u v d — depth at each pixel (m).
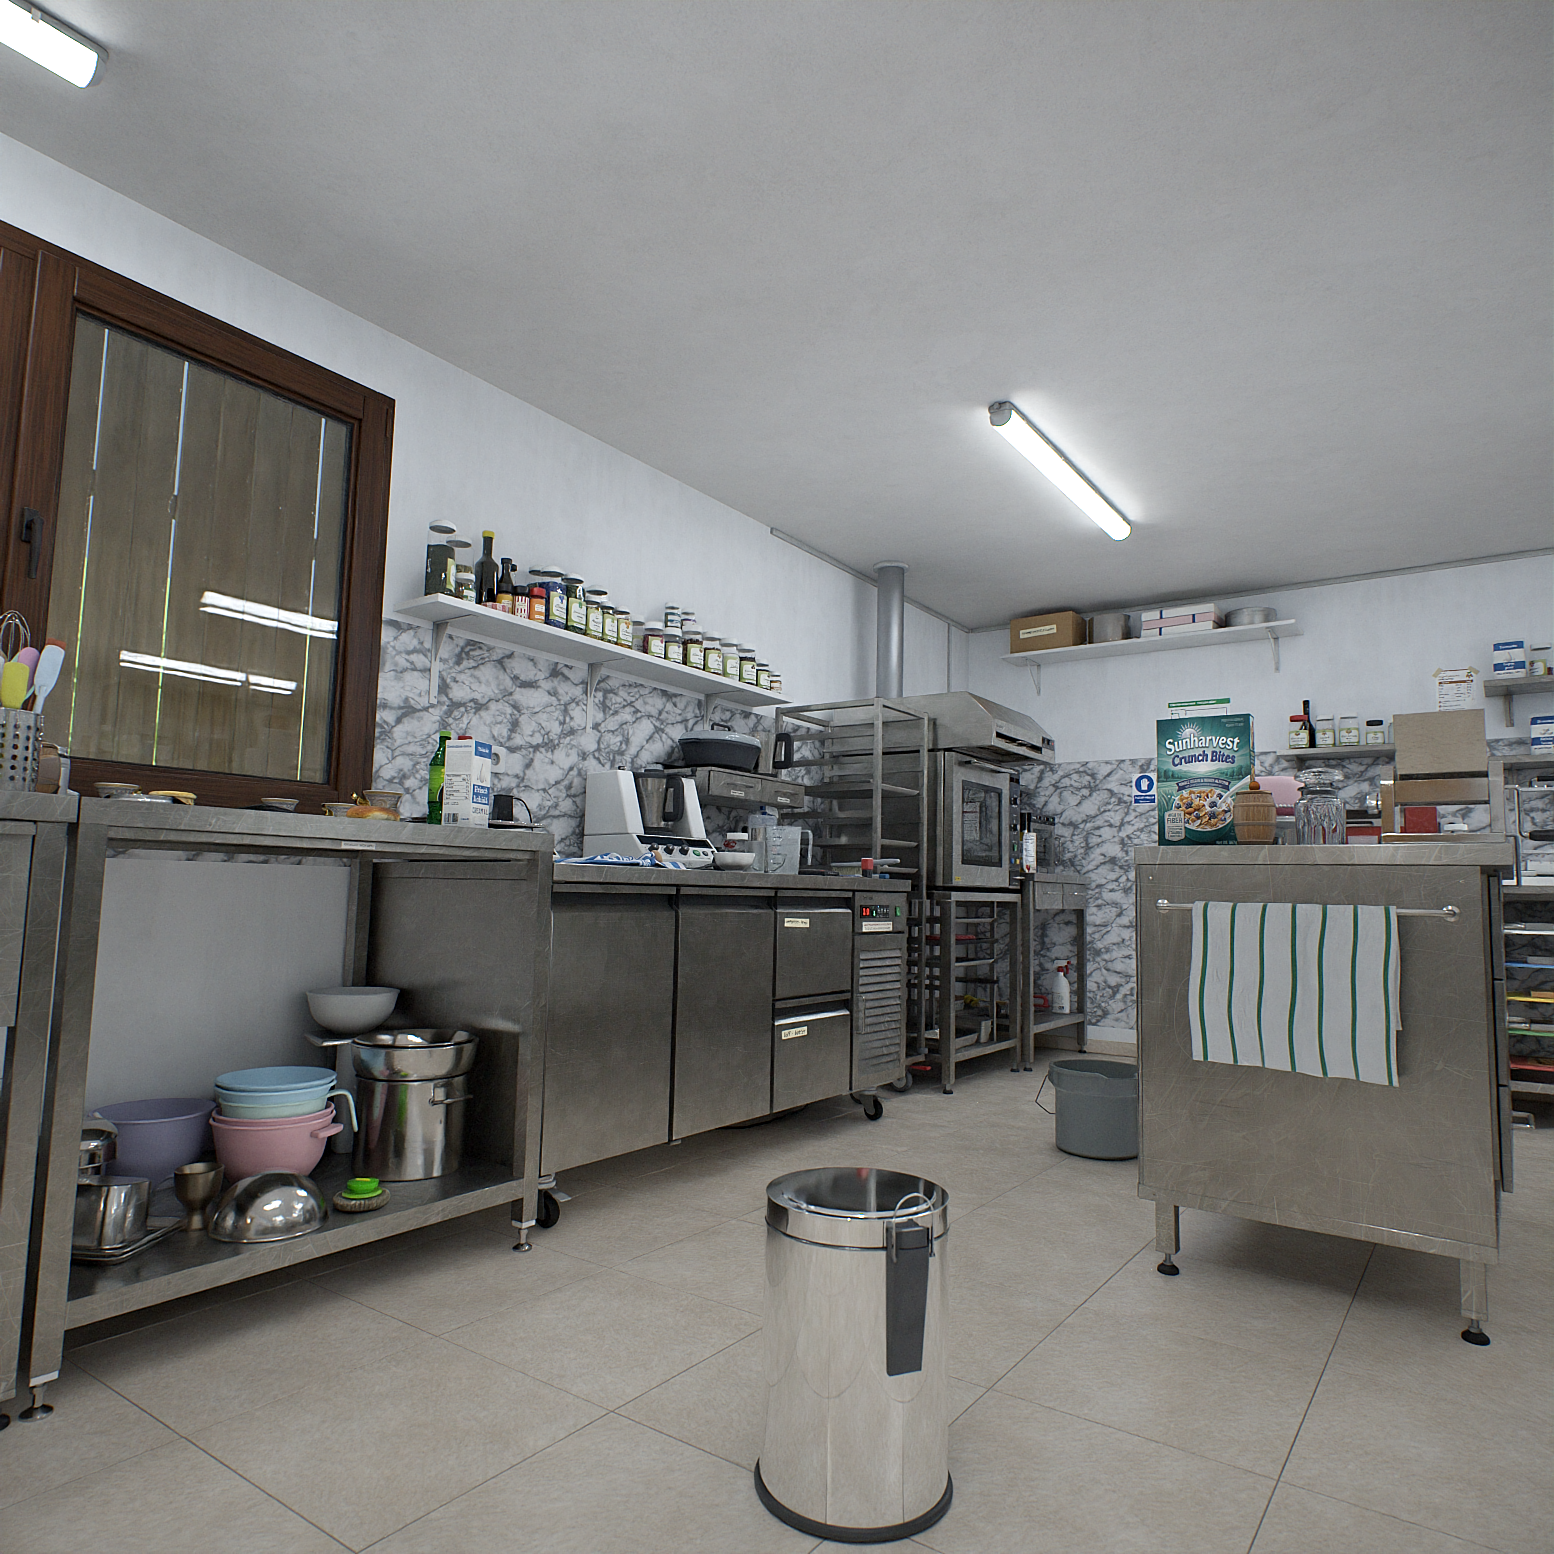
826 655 4.664
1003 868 4.583
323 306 2.711
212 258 2.479
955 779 4.220
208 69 1.955
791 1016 3.108
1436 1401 1.635
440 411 3.000
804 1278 1.298
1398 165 2.135
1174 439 3.424
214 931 2.423
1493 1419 1.582
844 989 3.328
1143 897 2.242
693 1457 1.424
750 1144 3.198
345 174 2.236
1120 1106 3.108
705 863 3.299
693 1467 1.400
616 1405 1.563
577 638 3.133
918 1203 1.346
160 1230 1.753
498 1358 1.709
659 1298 1.976
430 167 2.208
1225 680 5.085
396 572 2.860
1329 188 2.208
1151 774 5.245
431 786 2.327
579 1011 2.384
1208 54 1.867
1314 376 2.995
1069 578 4.933
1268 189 2.216
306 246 2.493
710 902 2.825
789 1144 3.210
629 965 2.525
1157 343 2.838
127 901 2.273
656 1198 2.618
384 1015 2.506
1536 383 3.006
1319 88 1.939
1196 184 2.206
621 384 3.138
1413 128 2.033
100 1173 1.929
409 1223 1.984
